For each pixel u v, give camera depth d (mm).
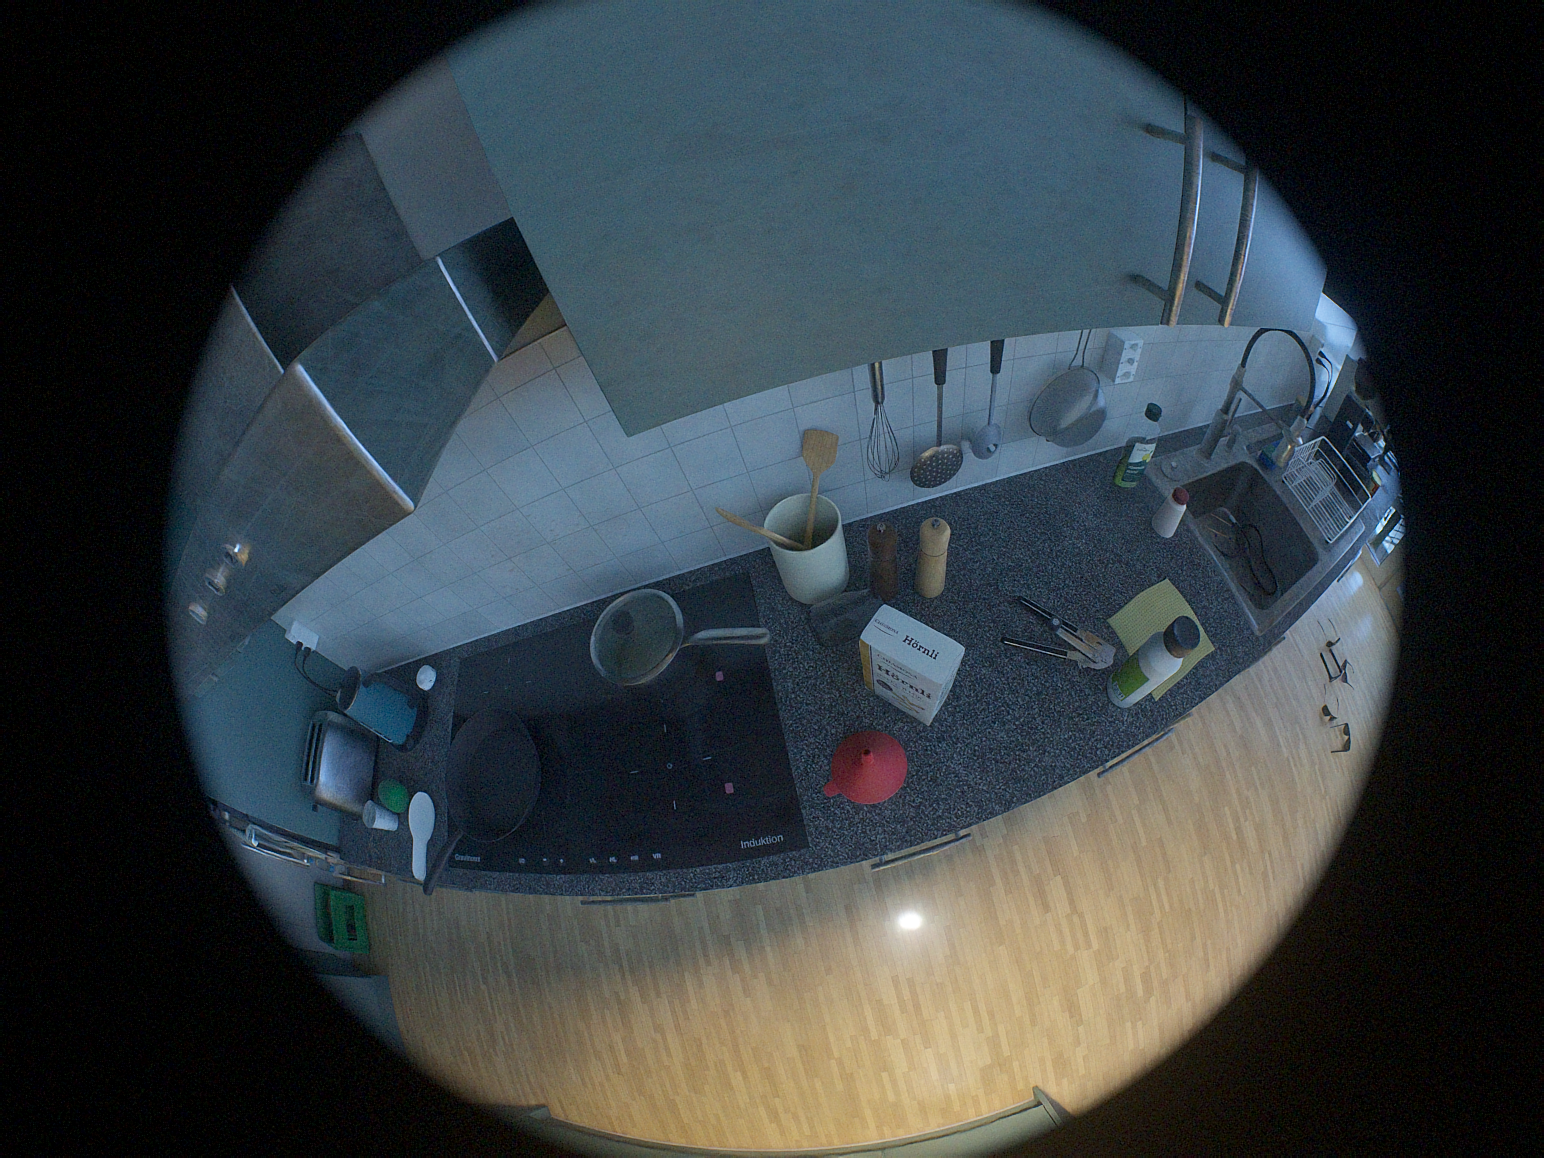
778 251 192
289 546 84
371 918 1184
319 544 90
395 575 713
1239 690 1139
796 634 783
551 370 517
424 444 103
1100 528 760
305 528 83
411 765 764
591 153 127
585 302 190
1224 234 160
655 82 105
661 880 574
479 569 771
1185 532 699
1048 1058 617
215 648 98
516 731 762
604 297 191
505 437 574
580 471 664
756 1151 545
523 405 544
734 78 111
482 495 641
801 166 155
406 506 94
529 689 820
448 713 831
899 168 159
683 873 577
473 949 1146
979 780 575
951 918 1071
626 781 676
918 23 85
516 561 782
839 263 202
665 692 735
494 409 533
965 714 638
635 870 583
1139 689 504
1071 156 143
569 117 108
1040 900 1019
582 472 667
